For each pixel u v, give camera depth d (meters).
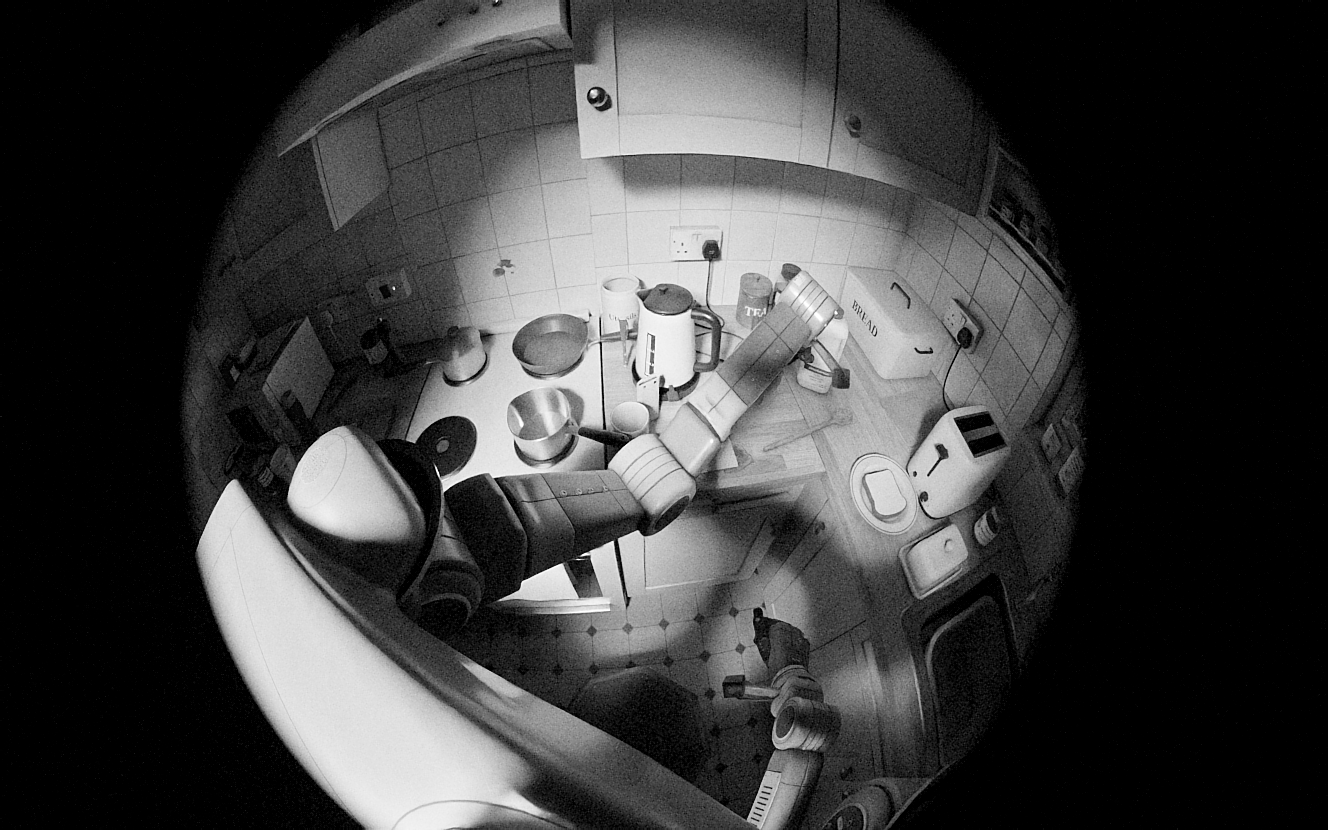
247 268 0.493
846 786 0.539
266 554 0.095
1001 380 0.646
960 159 0.502
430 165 0.743
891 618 0.541
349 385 1.023
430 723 0.071
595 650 1.343
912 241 0.948
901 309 0.892
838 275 1.103
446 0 0.234
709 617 1.412
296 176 0.420
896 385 0.930
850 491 0.729
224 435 0.704
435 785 0.058
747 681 1.227
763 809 0.244
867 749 0.513
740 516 0.953
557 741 0.088
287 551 0.102
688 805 0.080
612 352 1.037
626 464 0.434
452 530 0.241
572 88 0.676
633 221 0.952
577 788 0.066
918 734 0.372
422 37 0.269
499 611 1.339
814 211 0.942
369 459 0.167
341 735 0.059
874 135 0.521
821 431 0.837
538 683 1.250
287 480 0.743
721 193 0.907
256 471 0.663
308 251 0.788
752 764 1.001
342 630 0.085
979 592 0.581
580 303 1.121
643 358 0.878
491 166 0.787
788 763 0.271
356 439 0.171
